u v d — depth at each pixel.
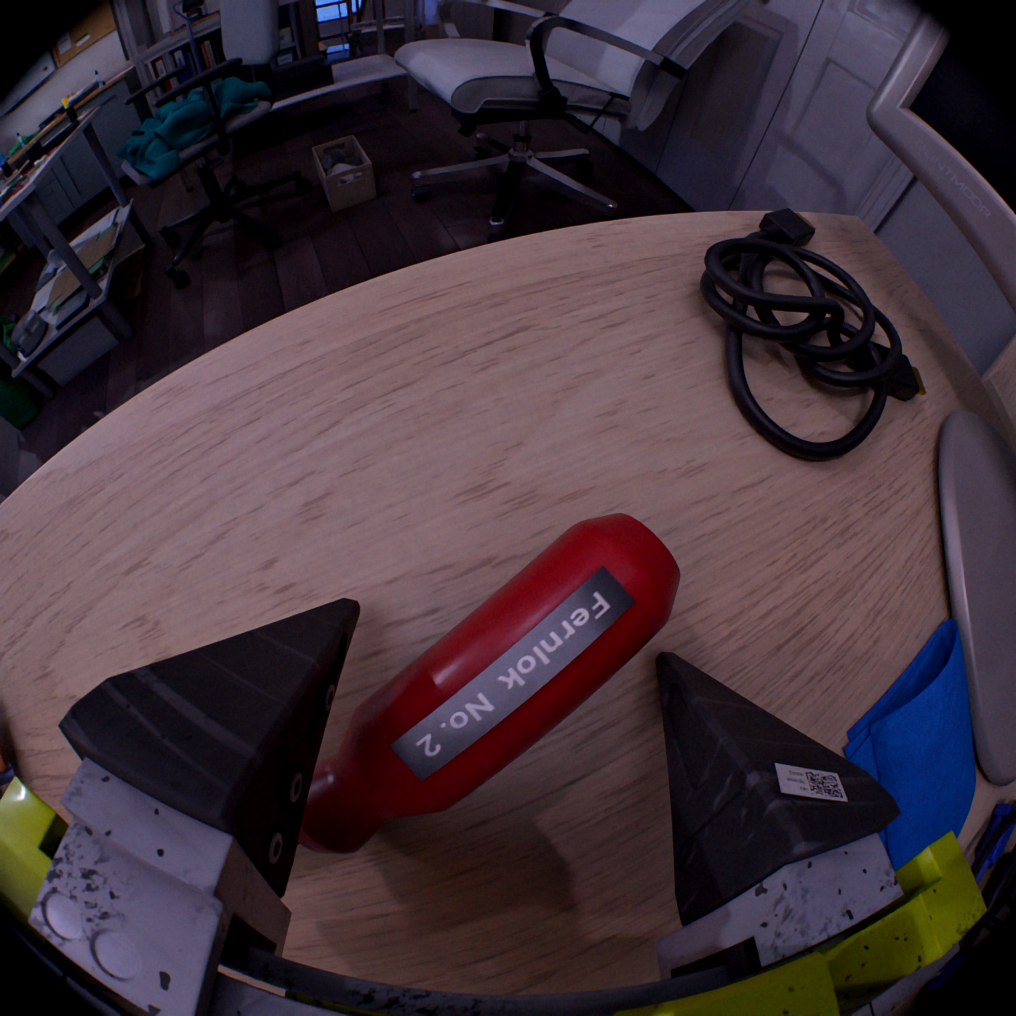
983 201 0.067
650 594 0.079
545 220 1.195
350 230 1.143
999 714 0.088
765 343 0.144
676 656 0.094
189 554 0.106
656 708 0.103
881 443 0.135
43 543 0.101
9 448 0.845
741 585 0.114
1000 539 0.111
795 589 0.115
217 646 0.058
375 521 0.113
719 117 0.920
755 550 0.118
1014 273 0.070
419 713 0.074
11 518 0.101
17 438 0.859
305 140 1.375
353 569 0.109
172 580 0.103
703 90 0.890
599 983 0.073
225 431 0.119
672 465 0.124
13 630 0.088
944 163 0.074
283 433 0.119
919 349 0.161
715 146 1.018
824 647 0.109
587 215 1.220
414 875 0.085
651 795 0.095
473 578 0.111
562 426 0.125
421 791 0.070
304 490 0.115
